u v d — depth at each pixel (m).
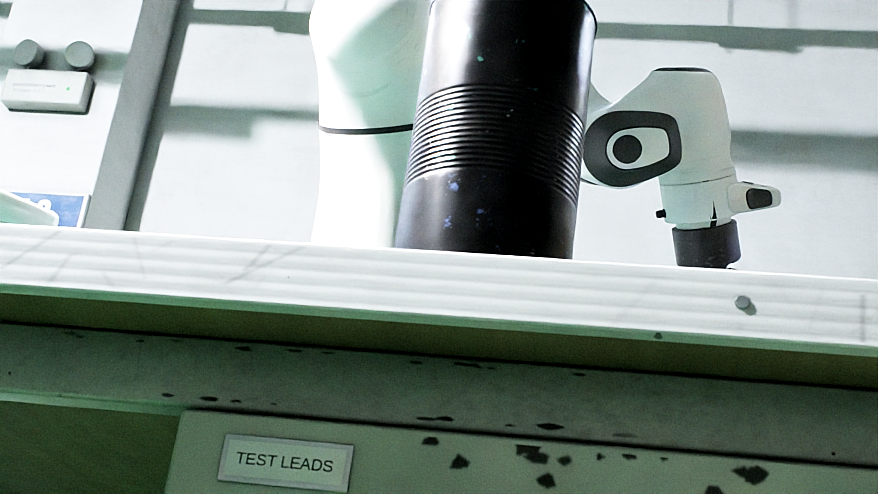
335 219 1.058
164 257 0.636
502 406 0.650
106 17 4.269
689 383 0.643
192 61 4.483
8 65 4.242
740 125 4.113
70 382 0.686
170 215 4.248
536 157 0.705
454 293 0.609
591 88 1.568
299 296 0.618
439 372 0.662
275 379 0.672
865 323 0.577
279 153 4.290
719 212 1.477
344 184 1.065
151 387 0.679
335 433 0.649
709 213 1.475
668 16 4.309
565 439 0.641
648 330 0.590
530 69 0.723
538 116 0.714
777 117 4.107
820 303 0.584
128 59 4.198
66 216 3.964
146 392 0.678
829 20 4.224
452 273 0.613
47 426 0.929
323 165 1.097
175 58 4.497
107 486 1.109
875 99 4.088
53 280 0.639
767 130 4.093
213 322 0.666
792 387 0.635
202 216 4.231
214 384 0.675
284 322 0.652
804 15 4.244
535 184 0.699
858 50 4.166
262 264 0.628
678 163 1.466
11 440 0.988
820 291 0.586
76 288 0.636
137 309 0.662
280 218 4.191
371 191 1.055
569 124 0.728
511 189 0.692
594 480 0.622
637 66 4.247
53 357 0.693
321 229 1.067
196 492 0.646
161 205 4.268
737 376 0.641
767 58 4.197
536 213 0.694
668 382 0.644
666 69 1.474
